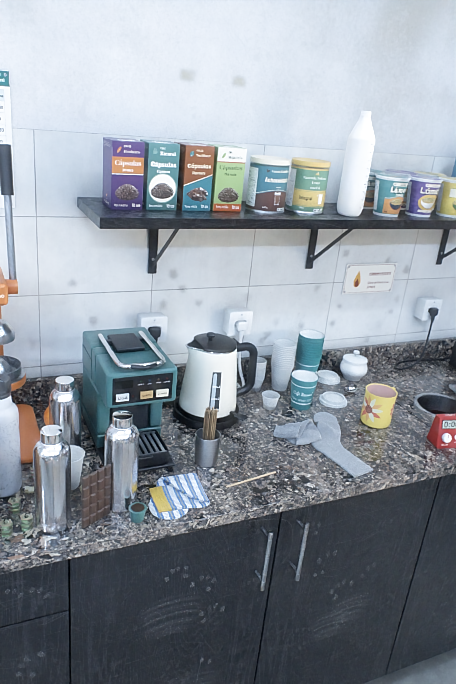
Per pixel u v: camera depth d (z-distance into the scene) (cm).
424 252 199.0
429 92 175.3
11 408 118.6
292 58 154.4
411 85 171.9
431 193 164.0
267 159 144.4
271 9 147.3
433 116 179.2
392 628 175.9
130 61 138.8
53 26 129.7
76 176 144.0
